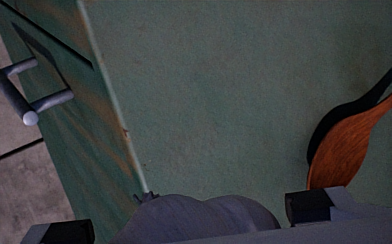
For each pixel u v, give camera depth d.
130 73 0.360
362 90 0.427
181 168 0.388
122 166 0.466
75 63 0.466
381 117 0.439
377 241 0.108
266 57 0.392
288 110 0.408
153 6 0.355
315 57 0.406
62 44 0.494
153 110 0.372
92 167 0.600
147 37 0.359
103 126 0.468
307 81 0.408
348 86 0.422
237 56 0.384
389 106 0.421
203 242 0.117
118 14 0.349
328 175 0.424
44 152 1.430
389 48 0.427
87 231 0.165
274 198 0.421
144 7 0.353
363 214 0.143
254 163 0.408
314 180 0.417
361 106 0.430
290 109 0.408
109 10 0.346
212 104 0.385
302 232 0.115
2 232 1.439
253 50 0.387
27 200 1.443
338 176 0.426
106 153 0.503
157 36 0.361
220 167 0.399
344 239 0.110
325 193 0.163
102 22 0.347
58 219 1.484
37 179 1.440
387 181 0.457
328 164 0.425
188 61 0.372
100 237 0.775
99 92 0.432
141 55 0.360
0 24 0.802
